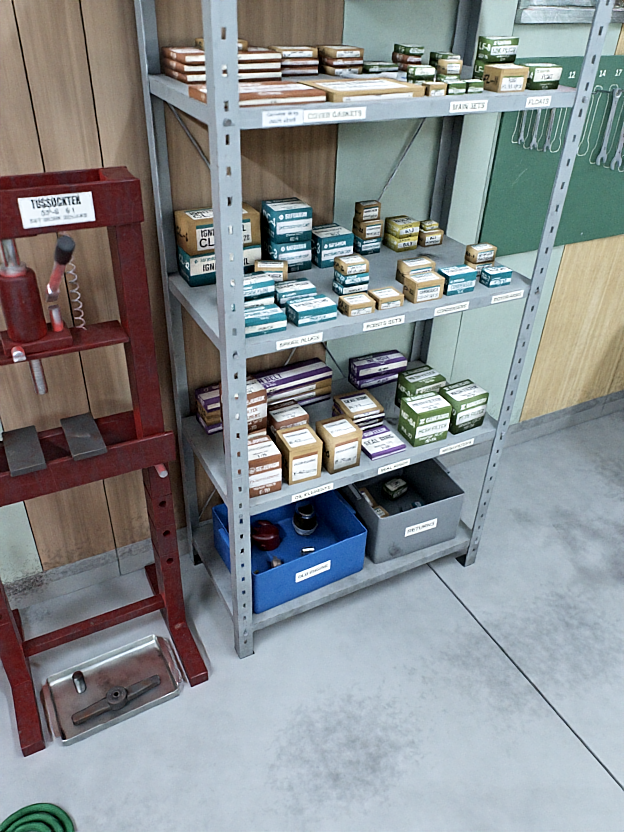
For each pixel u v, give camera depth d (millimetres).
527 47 1767
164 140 1442
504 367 2424
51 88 1309
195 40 1321
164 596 1810
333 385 2015
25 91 1292
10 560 1848
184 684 1774
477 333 2260
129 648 1846
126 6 1297
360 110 1163
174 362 1702
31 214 1136
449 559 2183
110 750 1620
